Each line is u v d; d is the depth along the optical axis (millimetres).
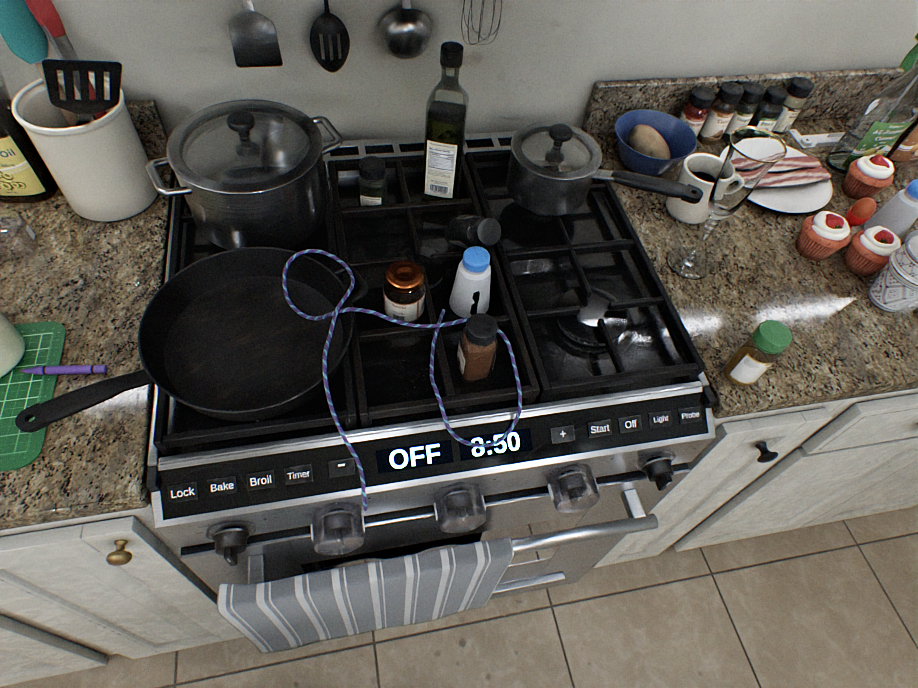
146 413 762
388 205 969
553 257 986
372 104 1055
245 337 792
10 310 835
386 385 819
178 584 940
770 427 891
